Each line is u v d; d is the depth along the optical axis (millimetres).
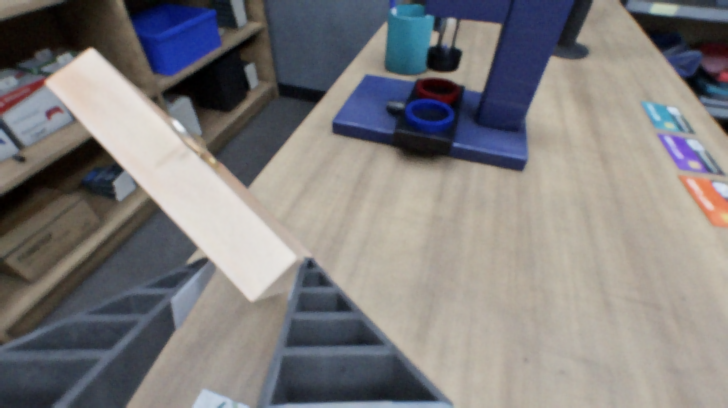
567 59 690
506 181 416
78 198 1281
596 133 497
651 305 301
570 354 269
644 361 267
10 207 1240
